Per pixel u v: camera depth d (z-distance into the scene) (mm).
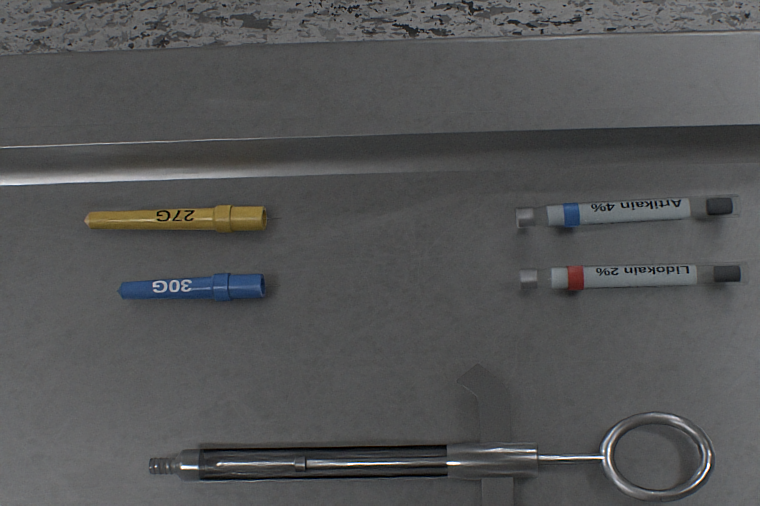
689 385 435
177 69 488
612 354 440
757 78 475
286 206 464
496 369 440
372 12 1520
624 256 452
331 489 429
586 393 436
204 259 459
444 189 464
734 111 451
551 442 431
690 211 456
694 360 438
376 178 466
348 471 427
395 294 451
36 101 487
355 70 484
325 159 467
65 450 438
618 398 435
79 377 447
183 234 463
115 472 435
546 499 424
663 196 458
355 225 461
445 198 462
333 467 422
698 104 472
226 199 467
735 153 461
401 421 436
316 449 428
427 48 486
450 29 1507
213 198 467
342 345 446
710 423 430
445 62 483
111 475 434
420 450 426
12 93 488
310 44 489
